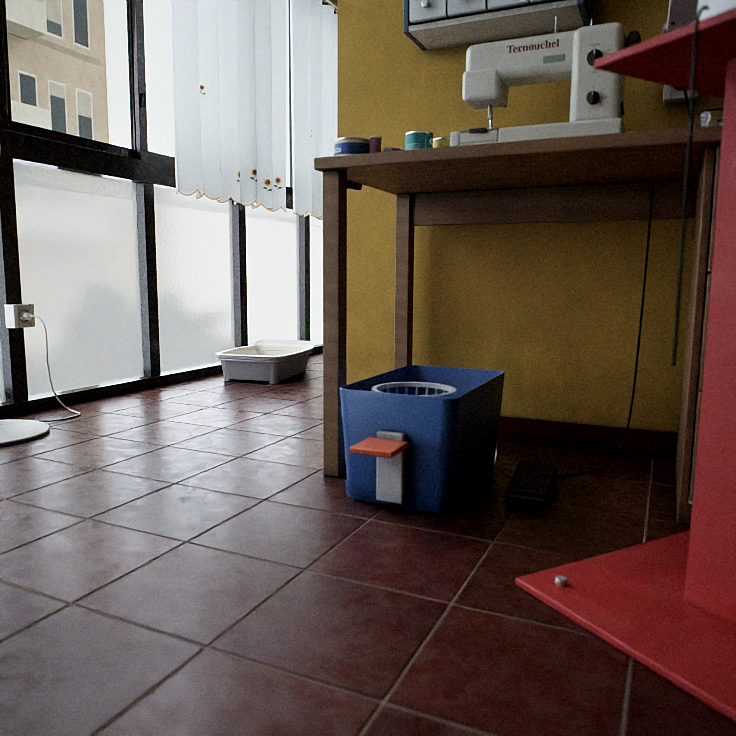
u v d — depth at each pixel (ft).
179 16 8.869
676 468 5.213
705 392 2.951
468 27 5.648
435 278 6.499
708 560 2.985
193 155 9.148
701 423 2.978
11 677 2.539
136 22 8.660
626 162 4.419
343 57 6.620
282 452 5.897
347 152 4.775
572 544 3.882
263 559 3.653
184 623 2.962
